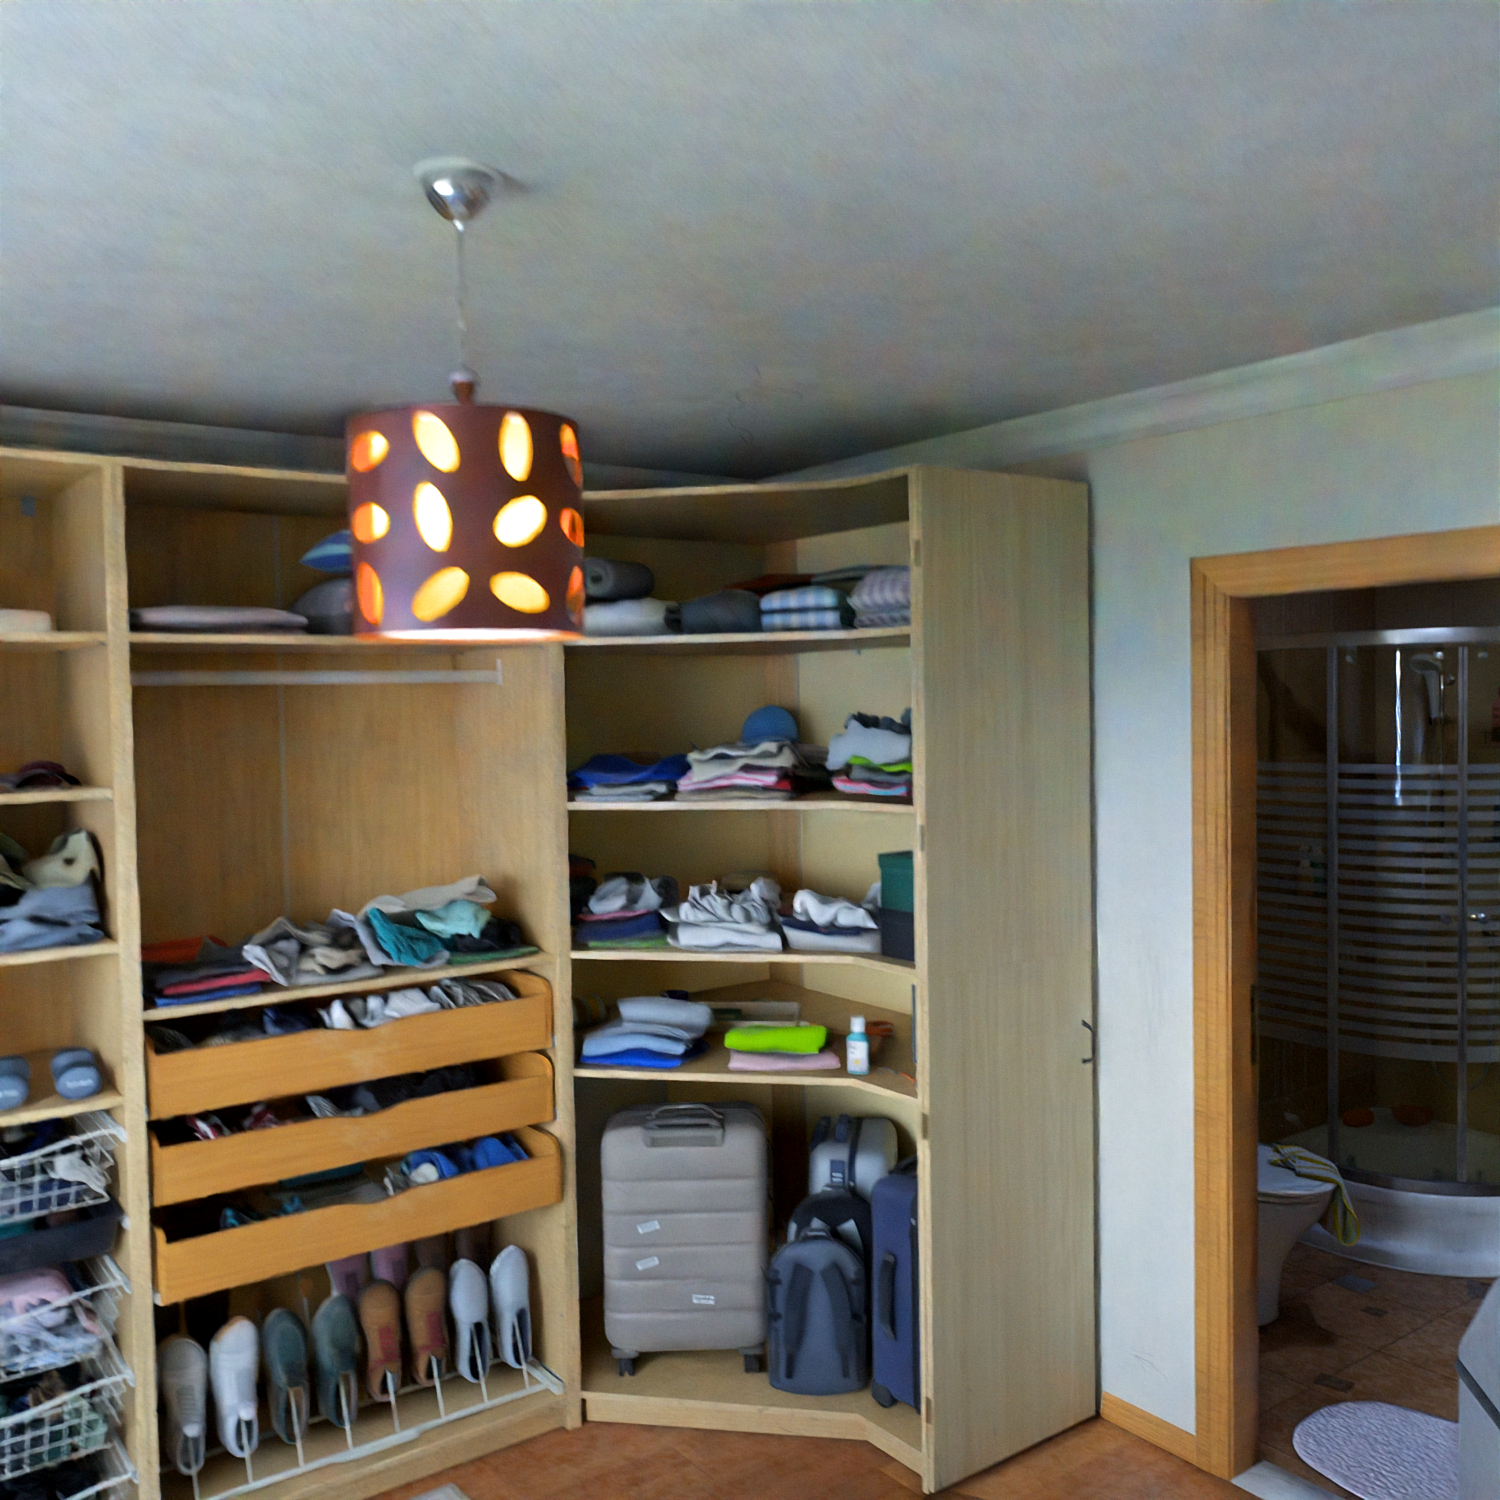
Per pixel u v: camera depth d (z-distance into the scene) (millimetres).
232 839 3521
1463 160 1838
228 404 3177
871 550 4074
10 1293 2820
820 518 3856
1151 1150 3370
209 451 3472
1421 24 1459
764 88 1583
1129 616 3363
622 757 3727
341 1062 3135
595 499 3416
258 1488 3100
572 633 1800
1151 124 1703
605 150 1753
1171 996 3305
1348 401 2889
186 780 3451
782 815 4471
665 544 4285
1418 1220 4346
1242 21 1445
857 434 3679
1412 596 5045
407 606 1705
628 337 2656
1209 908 3193
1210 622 3162
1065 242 2143
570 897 3832
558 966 3444
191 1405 3018
